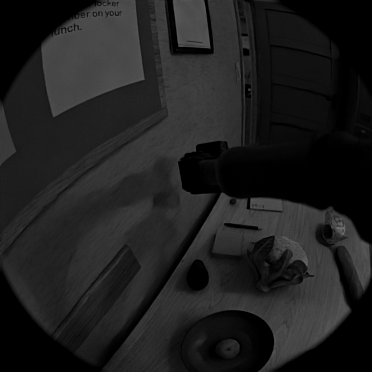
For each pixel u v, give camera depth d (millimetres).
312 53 1115
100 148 268
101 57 207
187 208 650
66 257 249
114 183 331
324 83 1246
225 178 163
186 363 276
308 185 88
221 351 297
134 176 378
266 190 128
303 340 287
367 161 56
